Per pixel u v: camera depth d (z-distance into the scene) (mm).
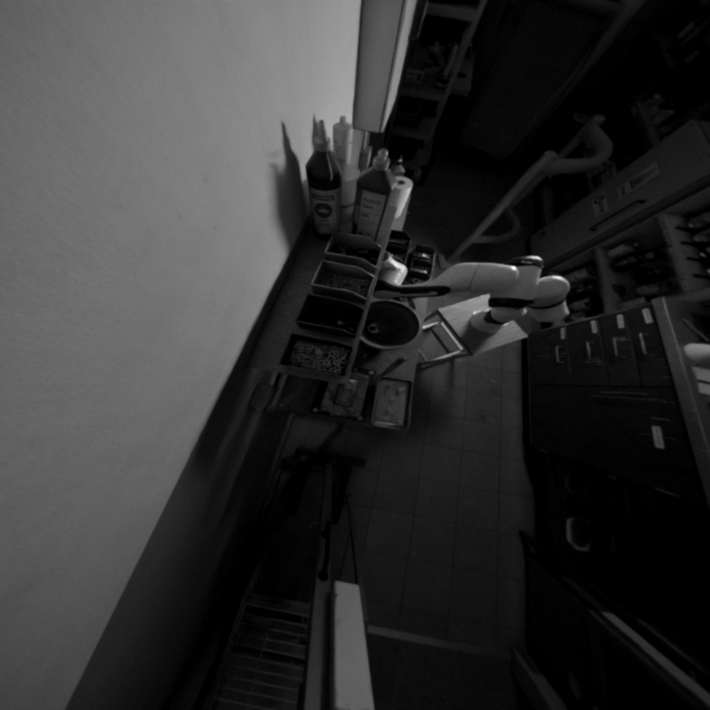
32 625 201
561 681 1023
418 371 1746
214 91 217
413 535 1363
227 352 394
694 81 1597
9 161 116
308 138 453
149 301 217
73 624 245
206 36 194
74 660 262
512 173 2726
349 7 456
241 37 229
